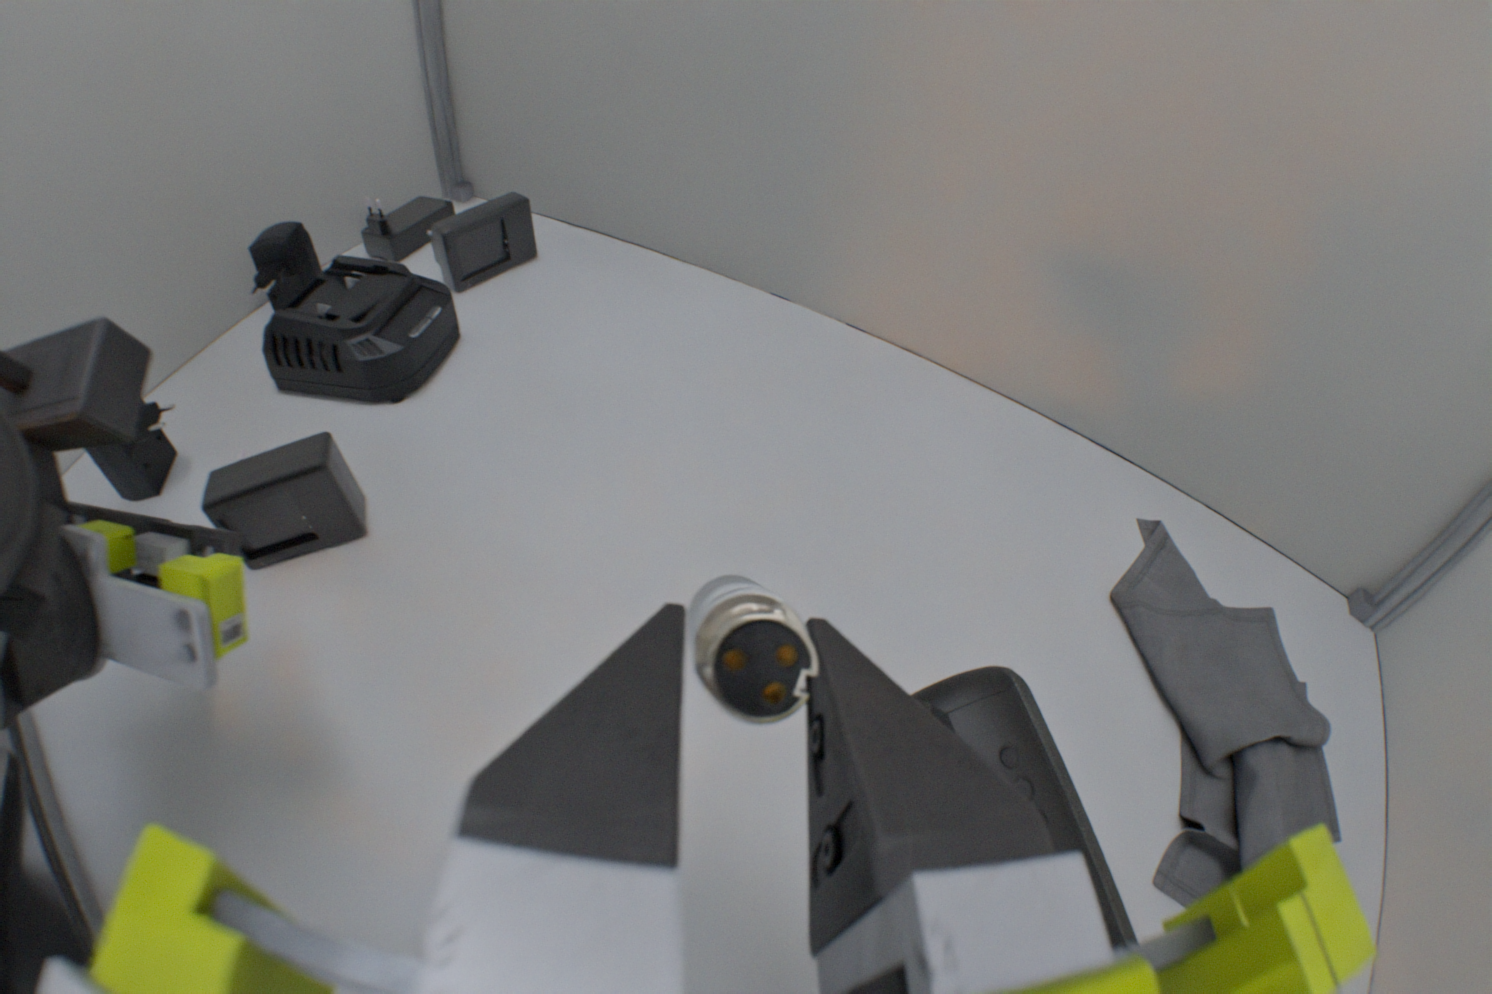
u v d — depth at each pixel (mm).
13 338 208
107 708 194
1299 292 237
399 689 241
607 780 67
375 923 173
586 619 276
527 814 59
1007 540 325
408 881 188
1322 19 138
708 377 393
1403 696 231
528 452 340
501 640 264
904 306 410
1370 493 262
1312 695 259
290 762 208
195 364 379
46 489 101
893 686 95
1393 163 155
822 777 90
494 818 57
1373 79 137
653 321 430
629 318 431
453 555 291
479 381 377
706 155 409
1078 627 290
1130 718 256
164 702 208
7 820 100
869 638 281
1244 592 310
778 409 378
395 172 502
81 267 249
